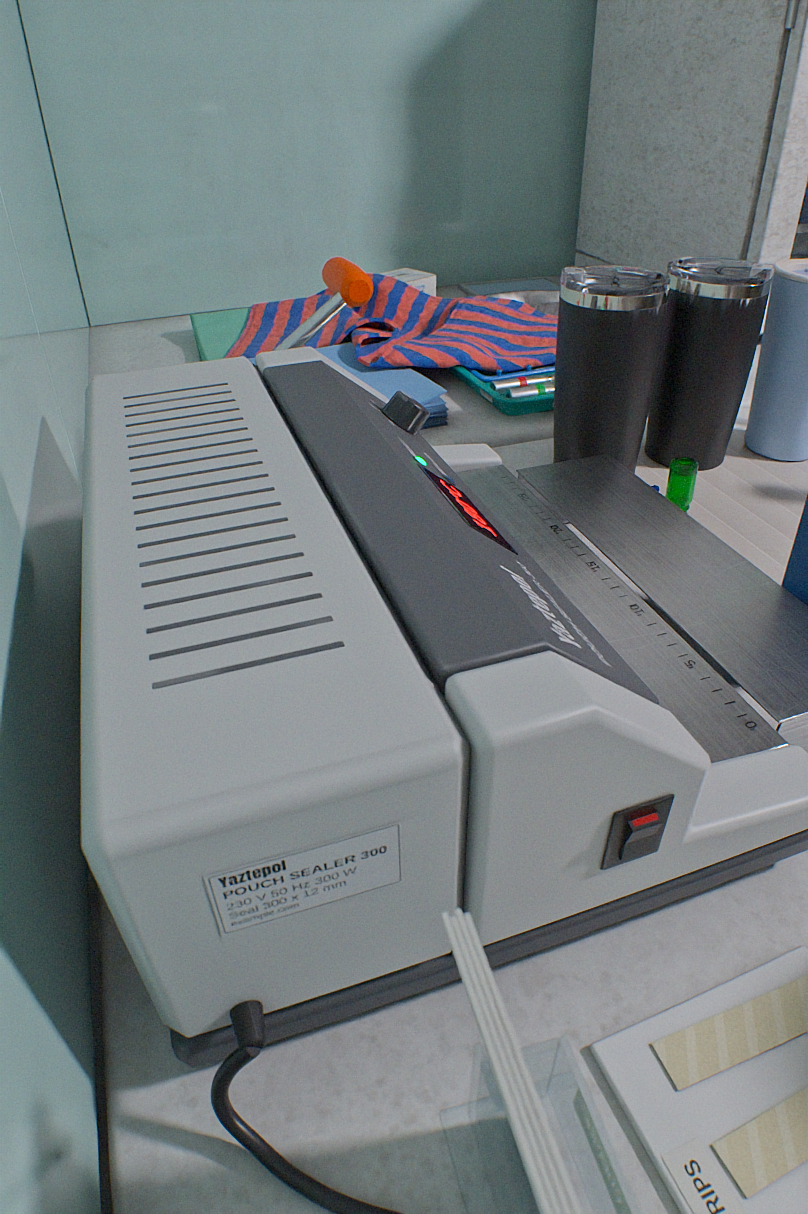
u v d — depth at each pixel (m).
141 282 1.128
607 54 1.074
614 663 0.306
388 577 0.298
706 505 0.645
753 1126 0.263
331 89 1.066
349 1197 0.249
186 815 0.208
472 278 1.293
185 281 1.148
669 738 0.263
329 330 1.005
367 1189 0.255
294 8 0.996
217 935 0.235
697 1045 0.287
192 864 0.212
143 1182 0.257
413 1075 0.286
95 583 0.298
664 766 0.264
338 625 0.272
